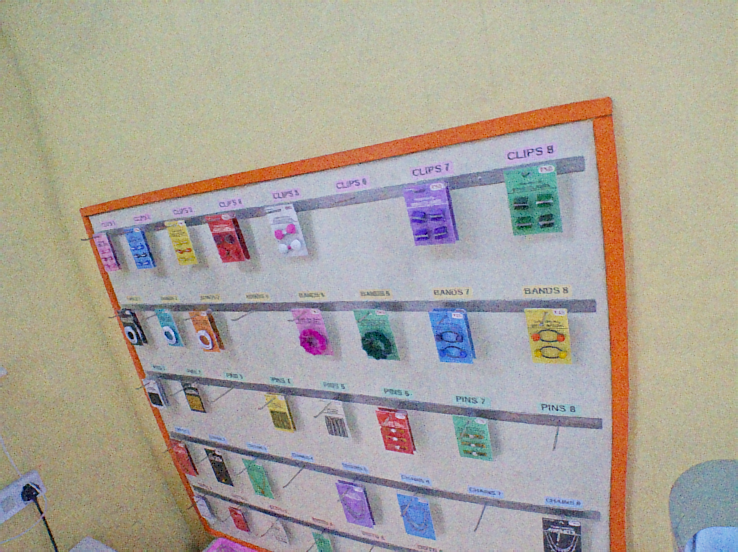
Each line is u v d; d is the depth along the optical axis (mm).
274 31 912
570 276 780
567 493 916
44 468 1373
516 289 832
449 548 1130
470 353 864
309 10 863
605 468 858
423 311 940
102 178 1332
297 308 1103
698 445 771
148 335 1450
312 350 1064
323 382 1145
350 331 1051
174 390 1483
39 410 1380
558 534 872
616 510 863
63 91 1304
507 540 1033
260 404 1293
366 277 980
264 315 1169
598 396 822
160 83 1102
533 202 739
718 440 753
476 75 762
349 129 903
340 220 965
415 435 1058
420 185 791
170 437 1601
